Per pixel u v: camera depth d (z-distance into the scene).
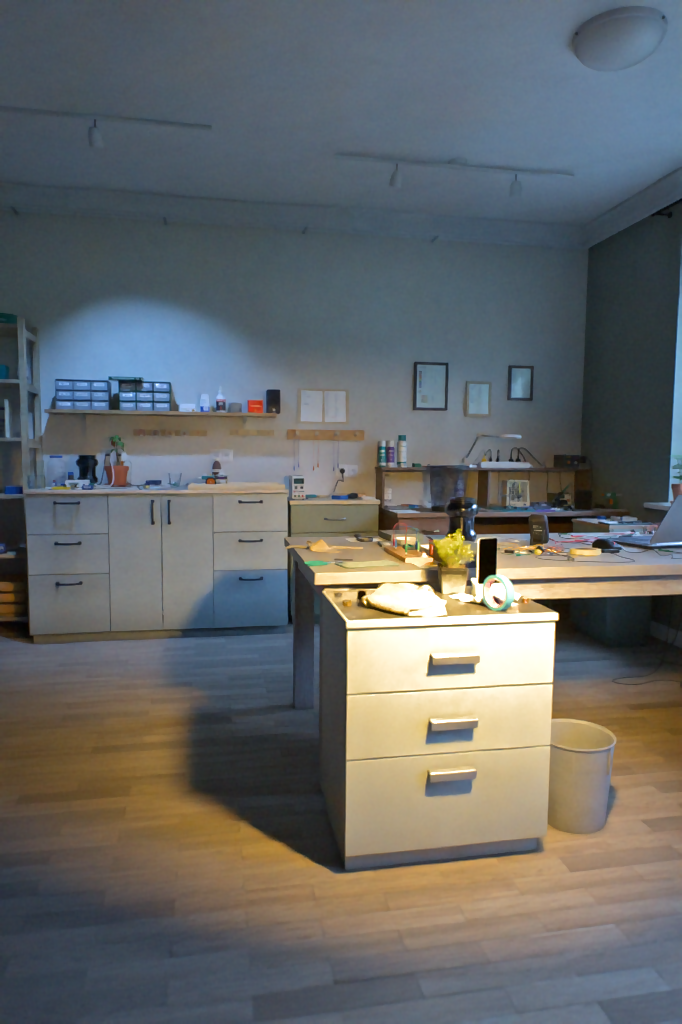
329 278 4.748
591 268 5.034
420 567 2.291
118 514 4.063
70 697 3.192
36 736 2.755
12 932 1.636
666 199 4.181
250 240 4.629
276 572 4.267
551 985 1.485
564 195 4.380
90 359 4.512
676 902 1.764
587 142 3.633
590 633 4.307
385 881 1.841
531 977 1.508
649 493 4.392
